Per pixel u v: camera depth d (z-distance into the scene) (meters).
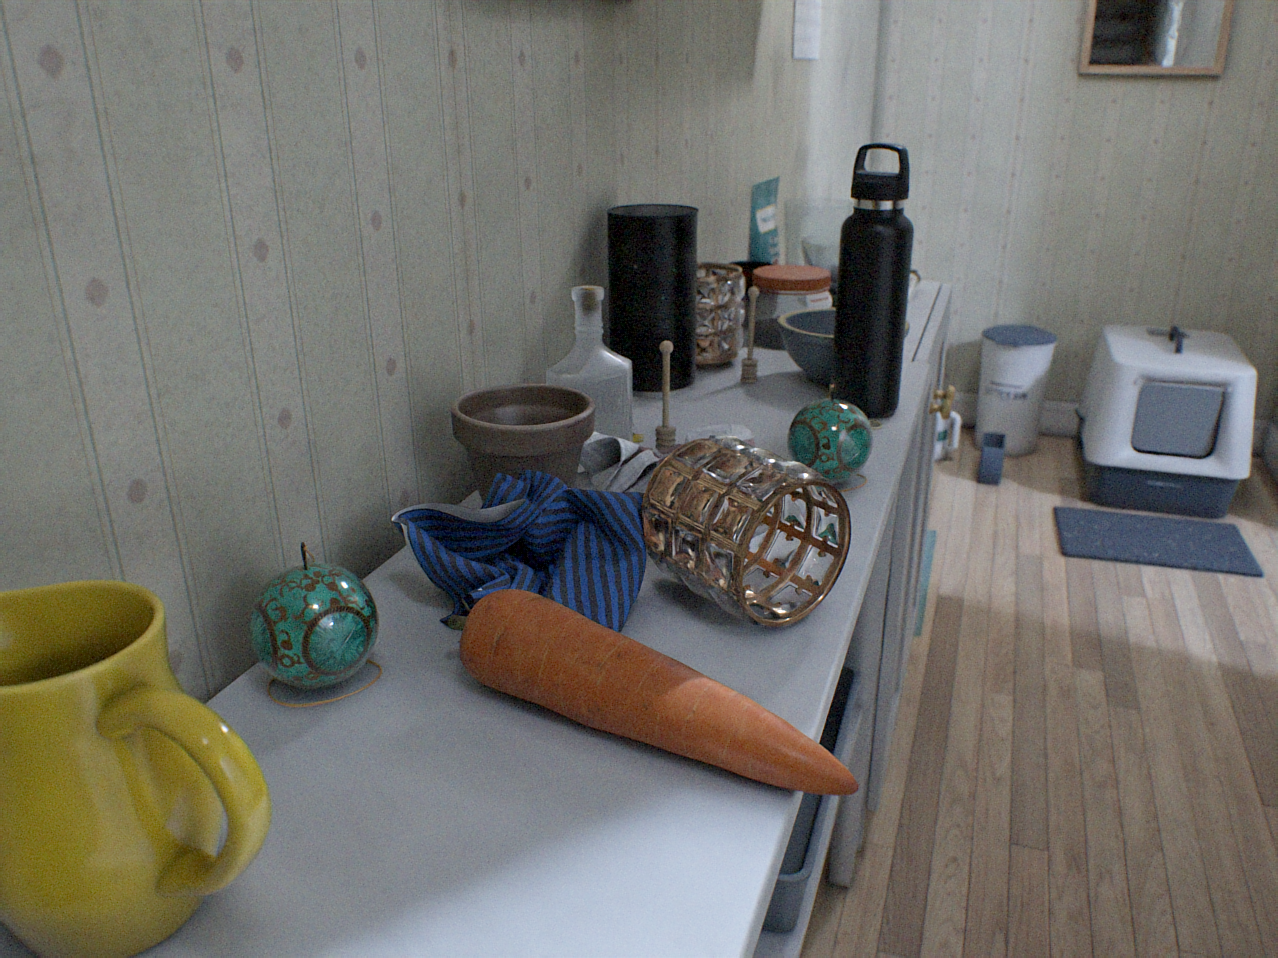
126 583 0.443
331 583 0.598
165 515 0.584
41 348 0.492
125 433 0.549
